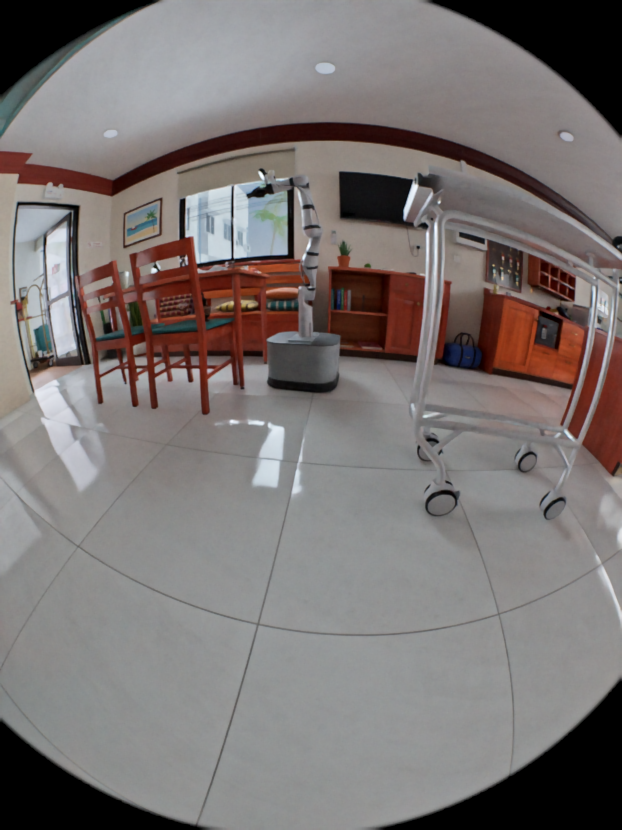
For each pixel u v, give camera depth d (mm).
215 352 2394
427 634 335
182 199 2059
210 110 1062
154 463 895
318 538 622
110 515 628
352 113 1174
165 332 1263
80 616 302
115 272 1011
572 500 528
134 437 1059
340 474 864
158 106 786
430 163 1463
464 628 318
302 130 1505
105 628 304
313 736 160
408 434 1091
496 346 1887
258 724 185
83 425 1142
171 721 153
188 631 362
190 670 277
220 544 596
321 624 400
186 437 1076
